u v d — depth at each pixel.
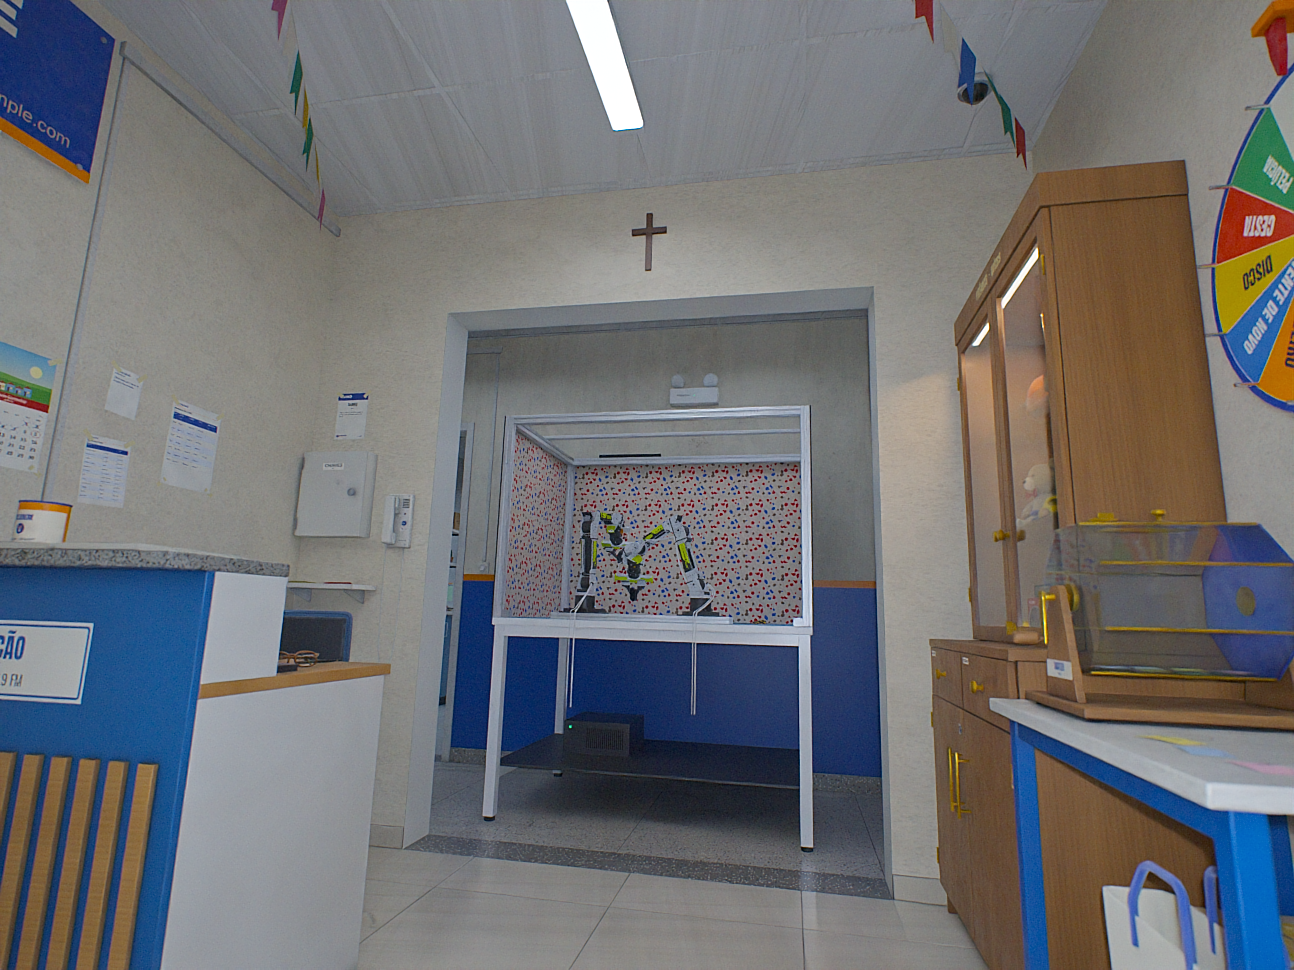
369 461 2.963
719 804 3.472
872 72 2.348
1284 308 1.233
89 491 2.112
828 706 3.886
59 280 2.032
